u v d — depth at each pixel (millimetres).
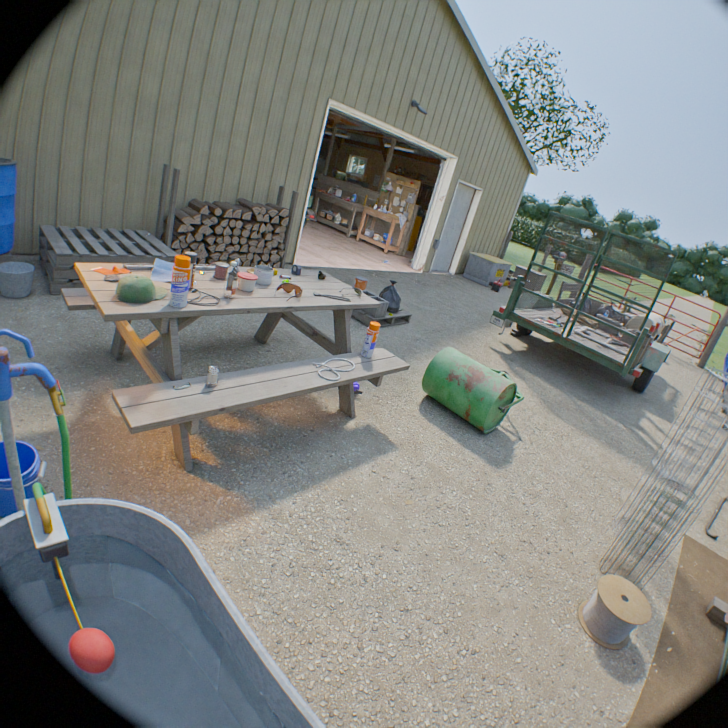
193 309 1986
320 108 5518
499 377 3138
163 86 4013
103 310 1697
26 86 3068
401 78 6268
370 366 2699
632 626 1637
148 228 4597
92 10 3158
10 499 1351
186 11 3807
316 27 4915
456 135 7826
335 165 14932
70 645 720
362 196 10885
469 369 3192
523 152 9893
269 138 5194
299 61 4984
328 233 10251
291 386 2185
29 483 1390
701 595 2092
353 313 4816
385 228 10461
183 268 1887
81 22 3147
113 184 4109
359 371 2584
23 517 894
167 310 1889
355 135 14446
